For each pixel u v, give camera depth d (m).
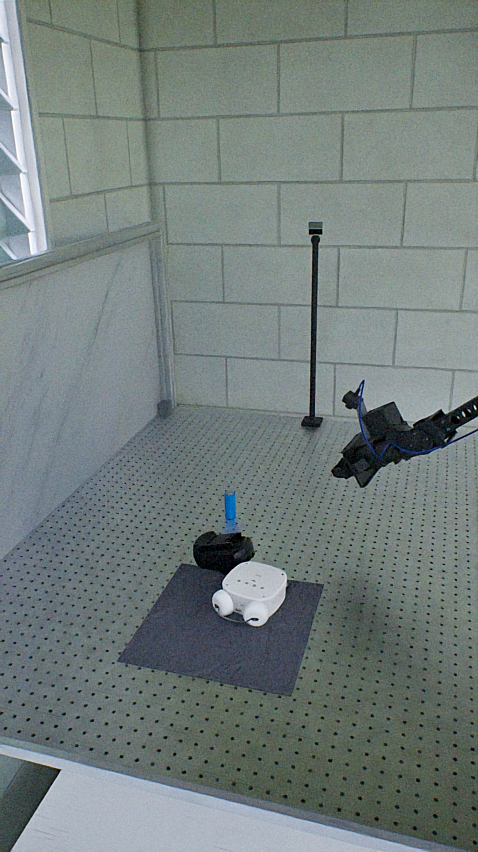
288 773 0.982
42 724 1.076
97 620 1.308
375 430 1.412
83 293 1.750
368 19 1.958
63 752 1.030
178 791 1.005
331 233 2.215
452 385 2.300
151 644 1.240
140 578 1.430
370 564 1.456
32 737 1.053
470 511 1.650
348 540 1.545
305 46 2.028
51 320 1.618
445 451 1.966
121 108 2.064
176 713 1.095
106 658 1.211
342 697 1.116
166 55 2.141
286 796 0.951
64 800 1.685
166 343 2.227
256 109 2.131
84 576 1.442
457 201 2.079
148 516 1.666
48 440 1.652
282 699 1.112
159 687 1.143
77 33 1.786
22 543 1.568
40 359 1.588
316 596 1.358
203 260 2.365
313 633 1.258
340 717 1.074
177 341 2.510
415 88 1.993
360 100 2.044
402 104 2.018
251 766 0.995
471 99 1.966
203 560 1.439
